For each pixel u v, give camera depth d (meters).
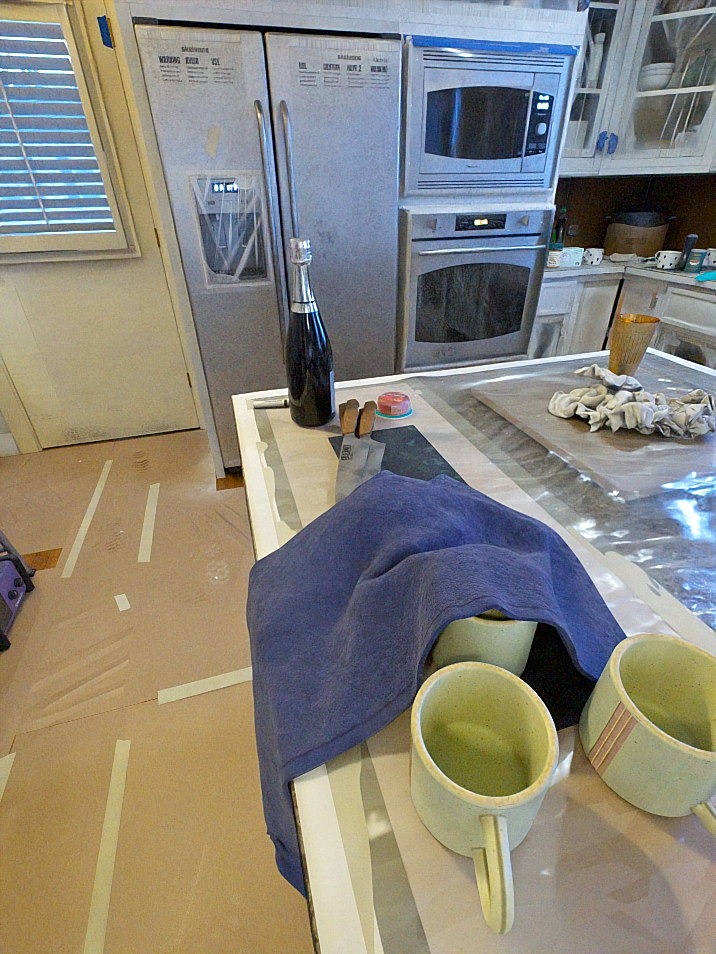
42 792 1.174
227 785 1.182
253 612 0.490
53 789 1.180
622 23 2.200
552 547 0.560
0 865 1.048
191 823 1.112
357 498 0.515
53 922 0.964
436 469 0.727
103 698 1.391
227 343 2.015
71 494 2.337
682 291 2.241
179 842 1.080
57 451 2.731
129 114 2.119
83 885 1.015
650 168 2.412
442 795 0.274
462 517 0.510
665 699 0.374
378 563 0.470
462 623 0.372
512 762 0.348
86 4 1.900
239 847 1.070
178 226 1.747
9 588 1.642
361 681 0.392
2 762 1.237
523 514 0.621
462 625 0.373
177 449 2.728
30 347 2.465
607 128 2.422
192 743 1.274
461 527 0.499
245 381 2.123
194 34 1.493
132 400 2.755
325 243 1.923
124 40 1.526
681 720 0.368
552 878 0.298
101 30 1.948
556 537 0.576
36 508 2.238
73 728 1.314
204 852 1.063
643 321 0.956
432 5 1.705
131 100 2.078
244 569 1.854
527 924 0.280
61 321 2.445
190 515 2.169
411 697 0.372
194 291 1.874
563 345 2.701
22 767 1.226
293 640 0.447
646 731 0.294
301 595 0.472
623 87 2.316
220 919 0.965
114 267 2.390
